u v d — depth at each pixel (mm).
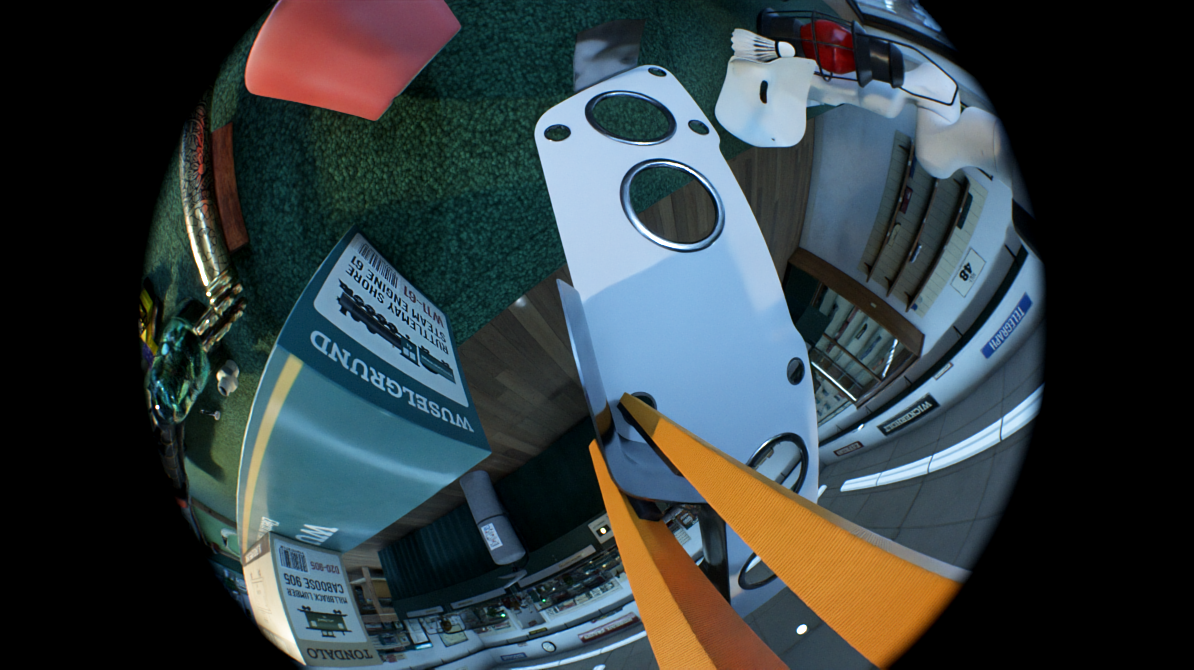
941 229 735
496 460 1482
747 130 261
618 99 194
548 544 1227
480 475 1418
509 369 1118
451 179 167
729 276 86
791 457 4860
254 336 101
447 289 217
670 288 83
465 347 927
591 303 81
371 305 115
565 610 4086
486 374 1058
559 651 3160
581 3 112
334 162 102
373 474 91
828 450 4003
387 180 138
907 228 1121
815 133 1481
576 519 1314
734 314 84
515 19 105
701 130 262
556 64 148
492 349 1007
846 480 2807
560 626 3759
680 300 83
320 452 66
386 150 124
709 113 251
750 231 90
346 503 87
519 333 1041
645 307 82
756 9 149
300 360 50
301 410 55
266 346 114
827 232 2106
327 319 74
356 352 83
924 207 832
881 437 2361
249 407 105
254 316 96
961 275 644
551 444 1733
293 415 52
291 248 107
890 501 1237
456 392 149
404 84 70
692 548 4470
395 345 117
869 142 1037
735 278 86
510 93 149
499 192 196
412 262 185
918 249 1044
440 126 138
